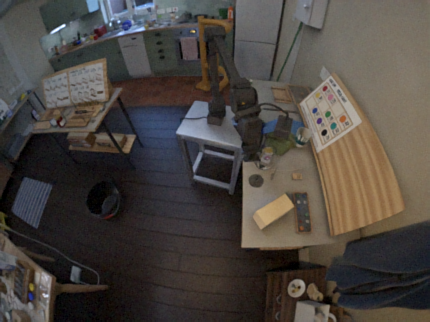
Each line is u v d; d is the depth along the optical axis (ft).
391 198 1.339
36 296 1.278
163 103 7.663
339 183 2.158
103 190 4.785
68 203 4.840
